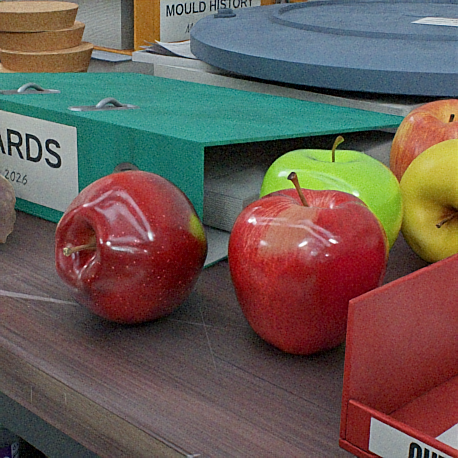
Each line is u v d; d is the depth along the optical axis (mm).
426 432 354
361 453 343
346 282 388
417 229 498
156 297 425
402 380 366
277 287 392
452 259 369
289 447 351
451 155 484
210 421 369
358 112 718
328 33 839
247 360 418
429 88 727
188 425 366
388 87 737
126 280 416
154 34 1054
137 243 414
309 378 402
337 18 923
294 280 387
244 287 407
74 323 455
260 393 390
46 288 496
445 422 360
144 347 430
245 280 404
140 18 1034
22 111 592
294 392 390
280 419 370
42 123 580
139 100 667
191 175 504
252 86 846
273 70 791
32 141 592
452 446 344
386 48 767
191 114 612
